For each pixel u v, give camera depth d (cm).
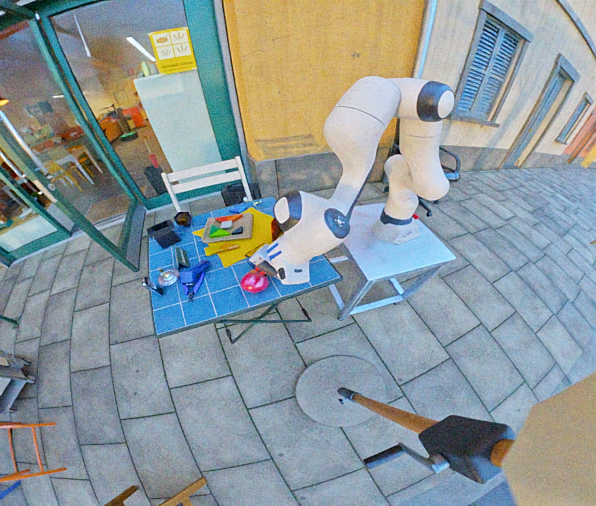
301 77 112.4
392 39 90.6
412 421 26.9
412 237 84.9
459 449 12.6
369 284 77.5
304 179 202.5
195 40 86.3
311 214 37.7
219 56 104.3
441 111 28.7
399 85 28.9
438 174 50.9
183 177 107.8
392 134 183.2
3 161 261.1
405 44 95.0
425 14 64.5
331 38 86.9
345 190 45.4
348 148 34.9
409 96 29.0
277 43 84.7
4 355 72.1
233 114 152.8
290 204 39.9
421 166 50.7
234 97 134.1
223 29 79.6
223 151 187.3
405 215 71.6
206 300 61.3
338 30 81.4
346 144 34.0
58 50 49.2
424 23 72.0
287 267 44.2
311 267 68.9
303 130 155.7
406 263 76.7
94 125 113.5
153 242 78.9
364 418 82.8
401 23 77.0
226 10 64.4
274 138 154.9
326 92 128.2
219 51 100.4
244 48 83.1
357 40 90.2
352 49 96.9
